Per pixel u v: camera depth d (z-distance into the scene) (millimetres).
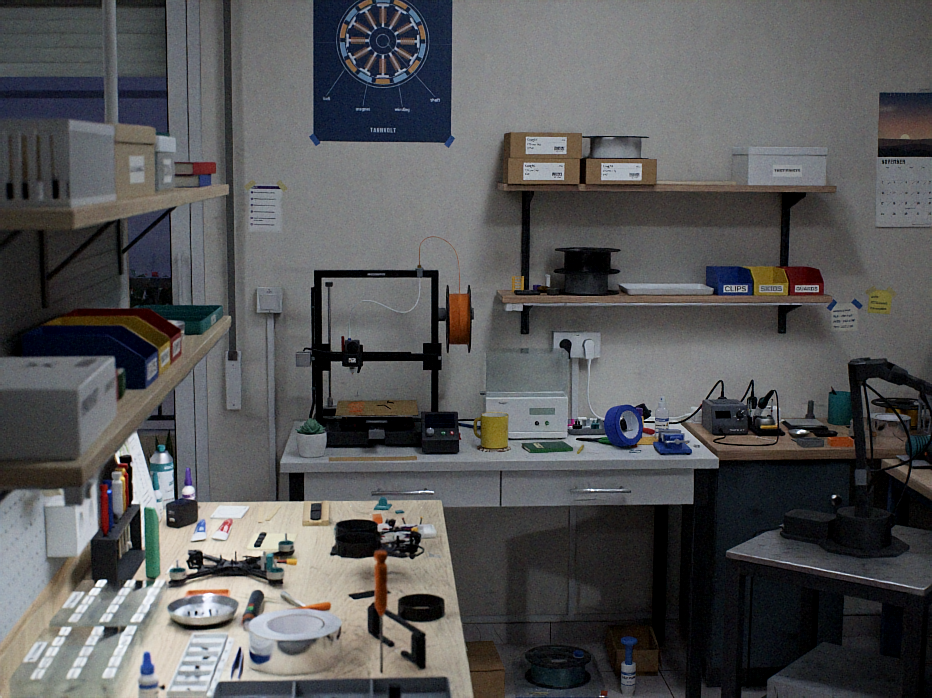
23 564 1894
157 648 1929
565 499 3757
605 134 4201
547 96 4175
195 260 4181
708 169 4236
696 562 3806
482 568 4368
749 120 4223
